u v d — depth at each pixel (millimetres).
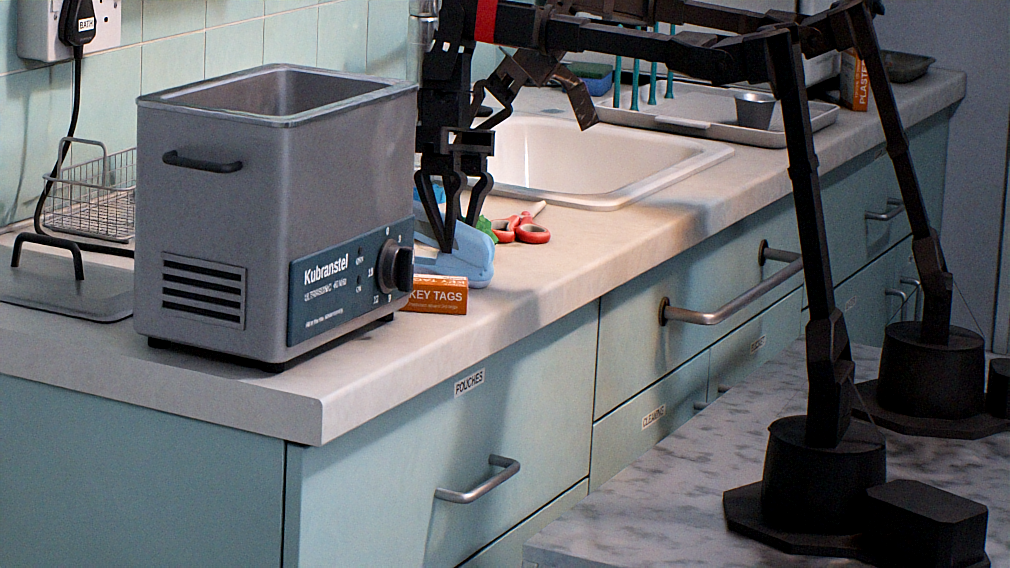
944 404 2744
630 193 2946
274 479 2182
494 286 2533
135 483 2271
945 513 2284
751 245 3180
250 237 2181
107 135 2858
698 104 3543
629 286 2806
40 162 2750
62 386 2298
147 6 2896
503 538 2579
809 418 2381
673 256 2863
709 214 2953
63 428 2310
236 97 2362
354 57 3359
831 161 3383
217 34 3041
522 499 2609
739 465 2607
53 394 2310
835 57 3695
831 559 2332
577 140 3375
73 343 2285
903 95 3778
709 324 2883
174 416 2234
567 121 3392
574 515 2444
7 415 2346
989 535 2402
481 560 2535
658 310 2900
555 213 2874
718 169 3157
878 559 2311
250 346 2199
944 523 2261
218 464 2214
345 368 2230
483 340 2413
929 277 2735
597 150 3358
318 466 2191
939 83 3908
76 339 2299
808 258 2379
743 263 3160
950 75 3994
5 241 2663
